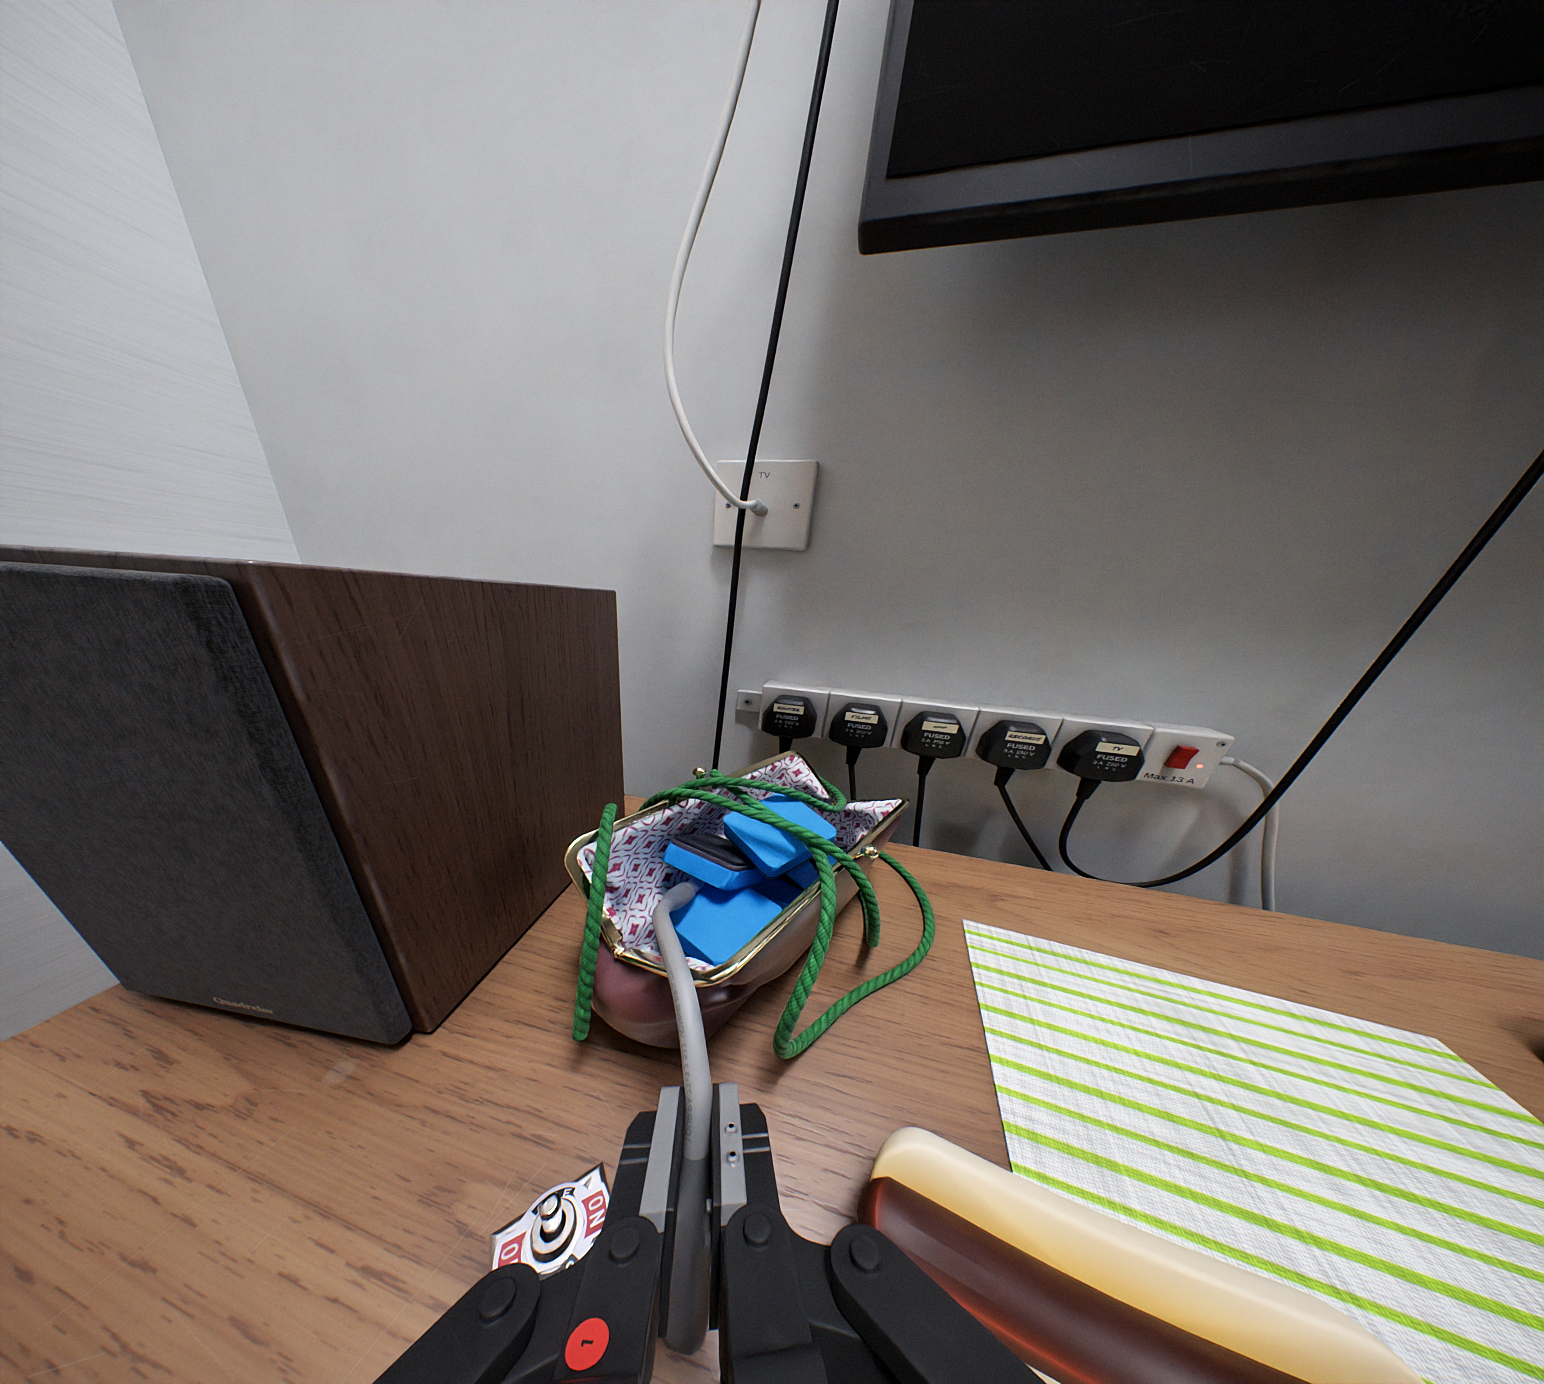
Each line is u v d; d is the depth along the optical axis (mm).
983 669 361
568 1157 154
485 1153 154
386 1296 122
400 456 418
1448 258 224
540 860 255
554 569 425
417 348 374
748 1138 98
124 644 109
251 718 116
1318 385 252
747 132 270
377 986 167
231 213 368
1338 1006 240
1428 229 222
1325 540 278
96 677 116
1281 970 264
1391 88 159
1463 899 339
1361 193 177
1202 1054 206
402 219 337
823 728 389
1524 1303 134
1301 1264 139
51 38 310
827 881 182
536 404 367
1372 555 275
